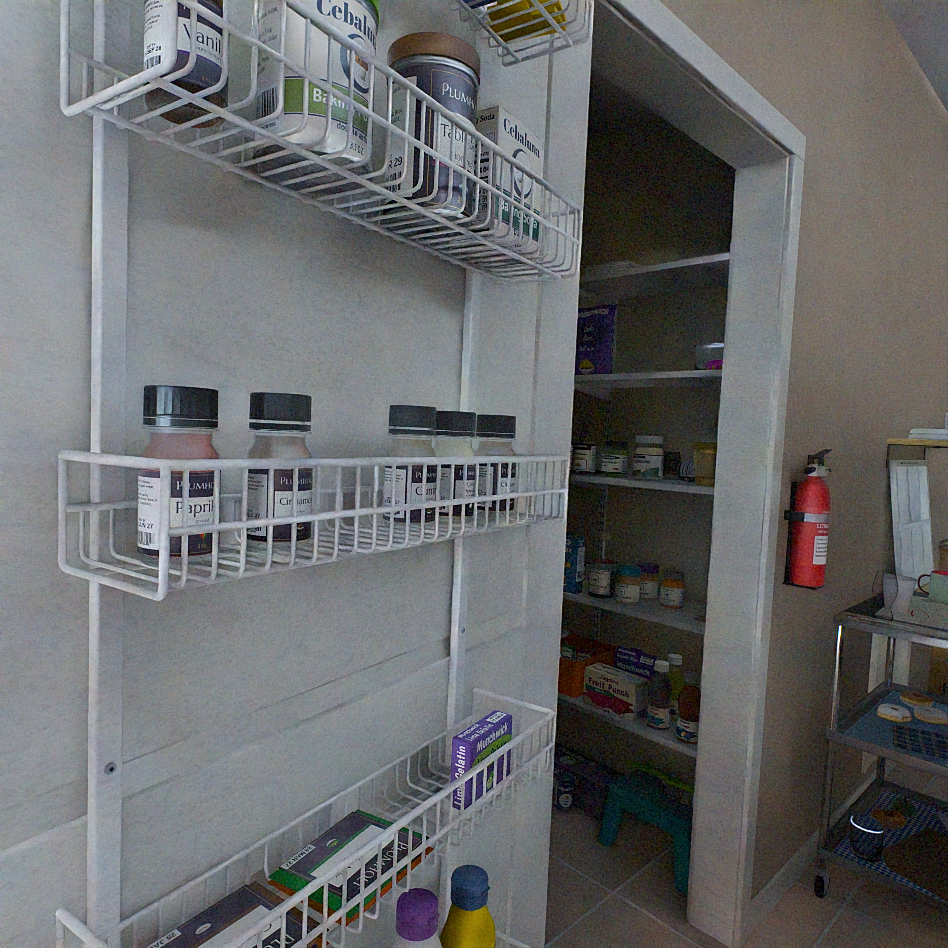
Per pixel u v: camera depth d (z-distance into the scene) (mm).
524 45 809
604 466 2149
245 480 371
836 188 1870
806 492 1750
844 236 1943
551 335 914
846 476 2118
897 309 2372
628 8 1108
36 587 398
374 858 546
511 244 606
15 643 391
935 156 2574
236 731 531
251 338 512
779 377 1656
